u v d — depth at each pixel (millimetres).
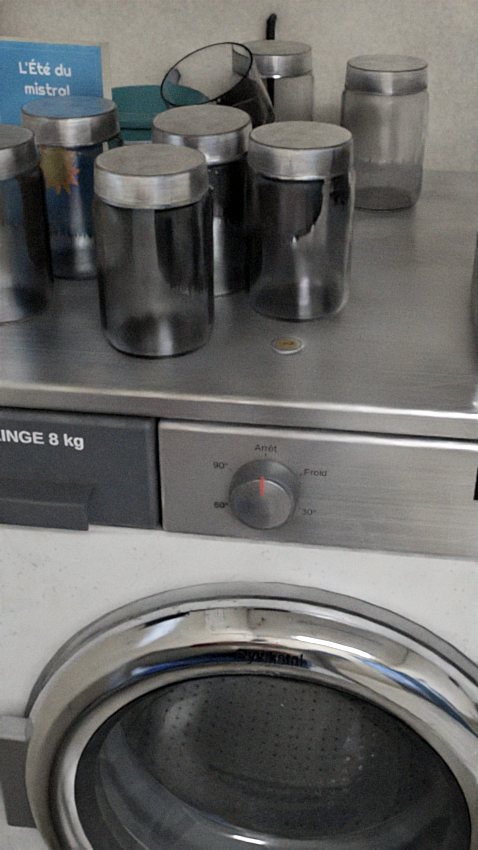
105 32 1242
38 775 906
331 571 809
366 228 1039
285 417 743
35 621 878
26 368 779
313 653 795
